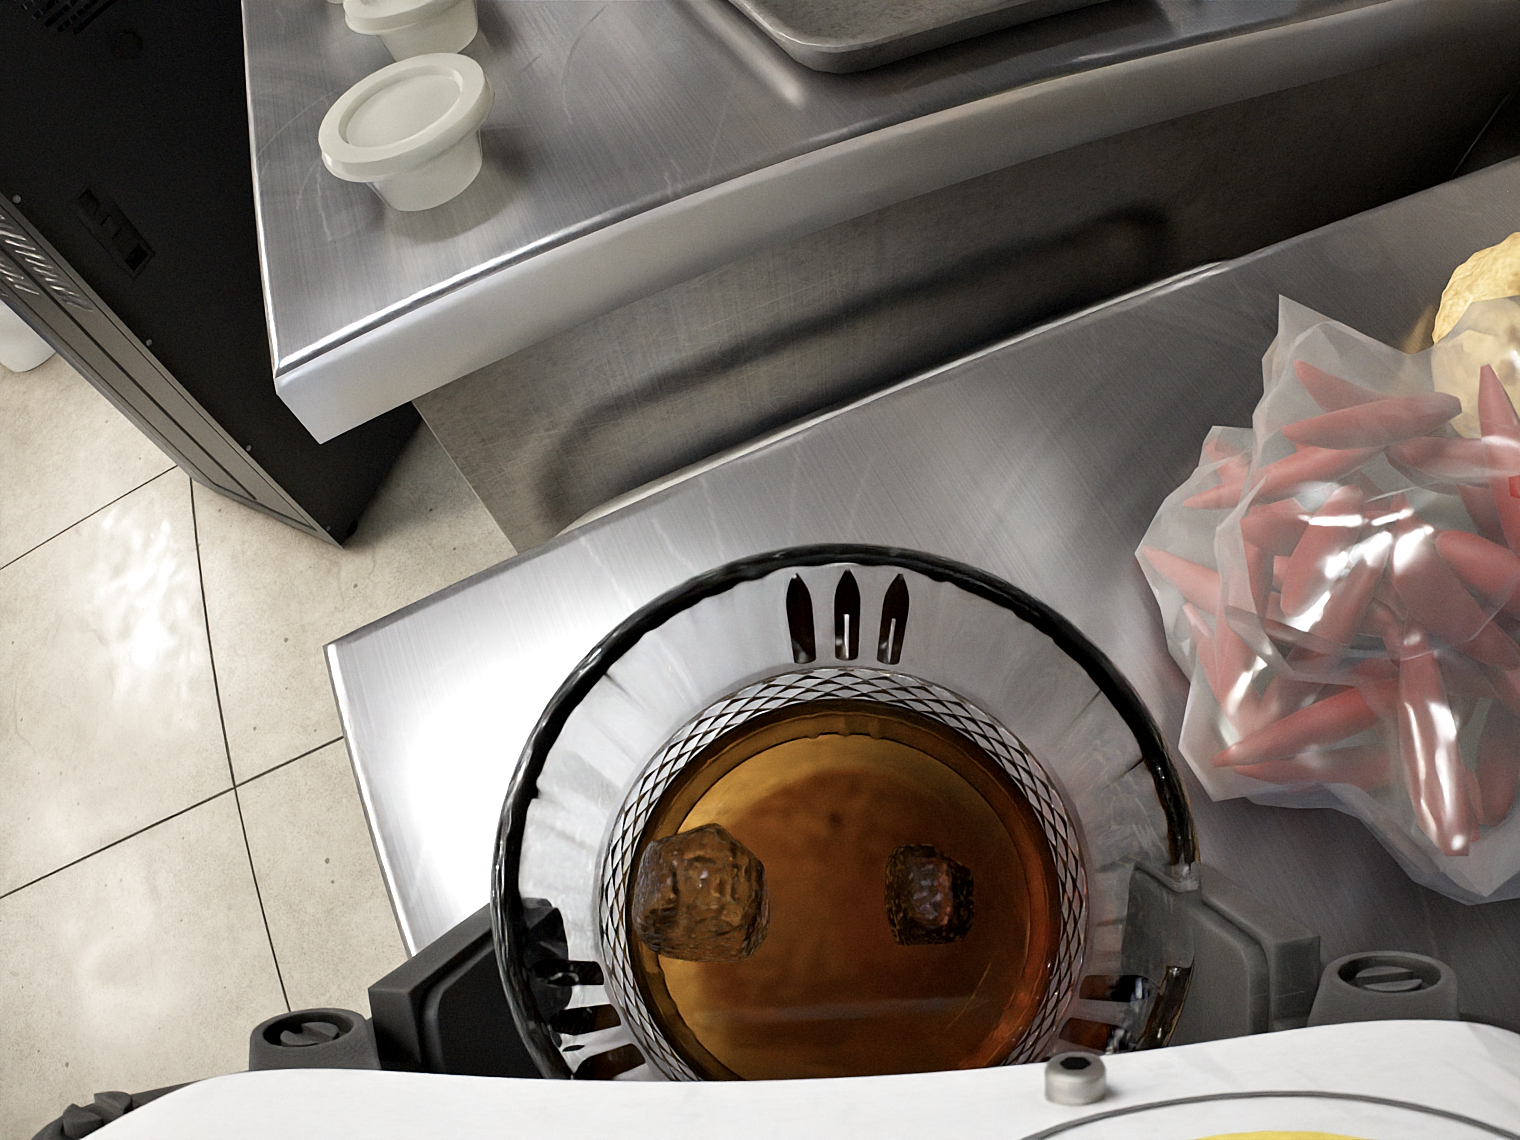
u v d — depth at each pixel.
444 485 1.266
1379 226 0.258
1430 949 0.170
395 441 1.267
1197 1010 0.090
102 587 1.257
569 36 0.332
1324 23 0.317
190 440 1.061
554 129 0.305
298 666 1.167
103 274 0.719
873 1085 0.052
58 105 0.610
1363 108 0.394
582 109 0.308
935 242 0.367
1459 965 0.168
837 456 0.235
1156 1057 0.050
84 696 1.178
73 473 1.366
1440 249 0.253
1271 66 0.330
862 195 0.315
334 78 0.342
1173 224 0.424
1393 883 0.177
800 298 0.364
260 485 1.102
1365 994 0.065
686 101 0.304
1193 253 0.456
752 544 0.227
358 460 1.203
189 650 1.193
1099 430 0.232
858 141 0.293
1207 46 0.309
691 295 0.336
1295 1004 0.074
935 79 0.300
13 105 0.578
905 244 0.361
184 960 1.005
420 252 0.283
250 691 1.157
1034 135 0.320
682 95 0.306
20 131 0.590
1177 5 0.317
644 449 0.408
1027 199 0.365
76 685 1.187
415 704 0.217
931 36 0.296
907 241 0.359
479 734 0.212
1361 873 0.179
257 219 0.306
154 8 0.652
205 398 0.904
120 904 1.041
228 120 0.783
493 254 0.279
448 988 0.087
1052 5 0.305
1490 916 0.171
